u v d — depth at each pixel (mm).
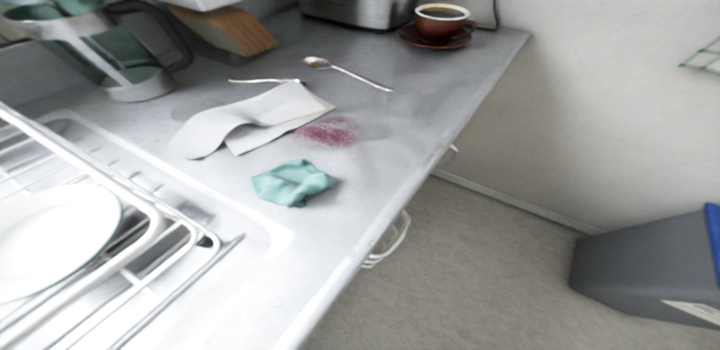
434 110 373
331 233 242
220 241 219
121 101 376
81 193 230
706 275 583
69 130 344
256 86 411
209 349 182
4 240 209
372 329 863
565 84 630
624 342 845
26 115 356
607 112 638
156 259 228
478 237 1088
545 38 567
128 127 341
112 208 218
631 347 836
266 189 254
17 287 179
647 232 793
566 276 984
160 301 186
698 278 594
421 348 829
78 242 209
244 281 217
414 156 311
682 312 682
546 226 1126
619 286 766
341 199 268
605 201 902
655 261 712
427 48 481
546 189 1000
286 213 256
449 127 347
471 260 1022
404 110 372
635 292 723
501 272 992
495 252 1045
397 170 296
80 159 173
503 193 1162
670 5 436
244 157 307
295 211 258
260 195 253
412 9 550
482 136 922
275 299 204
